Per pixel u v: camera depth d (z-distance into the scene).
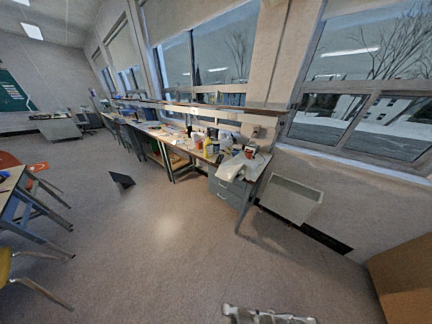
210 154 0.910
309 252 1.058
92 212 1.306
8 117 3.252
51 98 3.739
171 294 0.784
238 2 0.832
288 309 0.747
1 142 2.949
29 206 0.810
